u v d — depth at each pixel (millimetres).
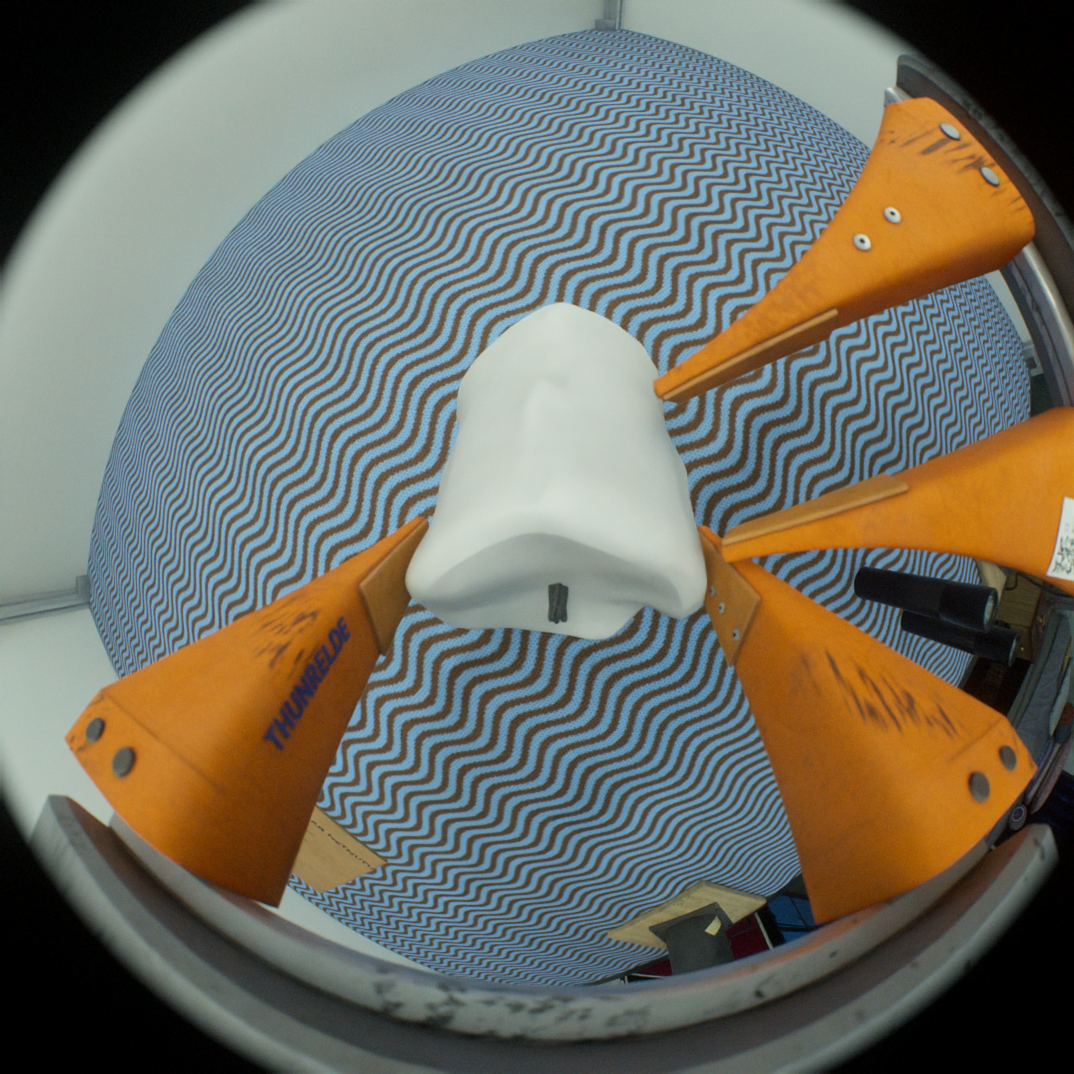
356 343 216
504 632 217
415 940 237
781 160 191
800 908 942
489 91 201
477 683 219
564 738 217
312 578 222
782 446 206
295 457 220
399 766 224
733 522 209
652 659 213
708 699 213
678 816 216
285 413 220
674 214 202
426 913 232
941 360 191
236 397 222
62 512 173
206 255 214
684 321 206
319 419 218
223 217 193
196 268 215
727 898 206
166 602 233
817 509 54
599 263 207
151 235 121
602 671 215
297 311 217
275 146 164
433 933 234
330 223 214
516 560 71
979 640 114
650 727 215
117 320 151
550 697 217
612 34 182
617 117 198
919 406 196
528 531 64
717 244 202
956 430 193
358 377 216
